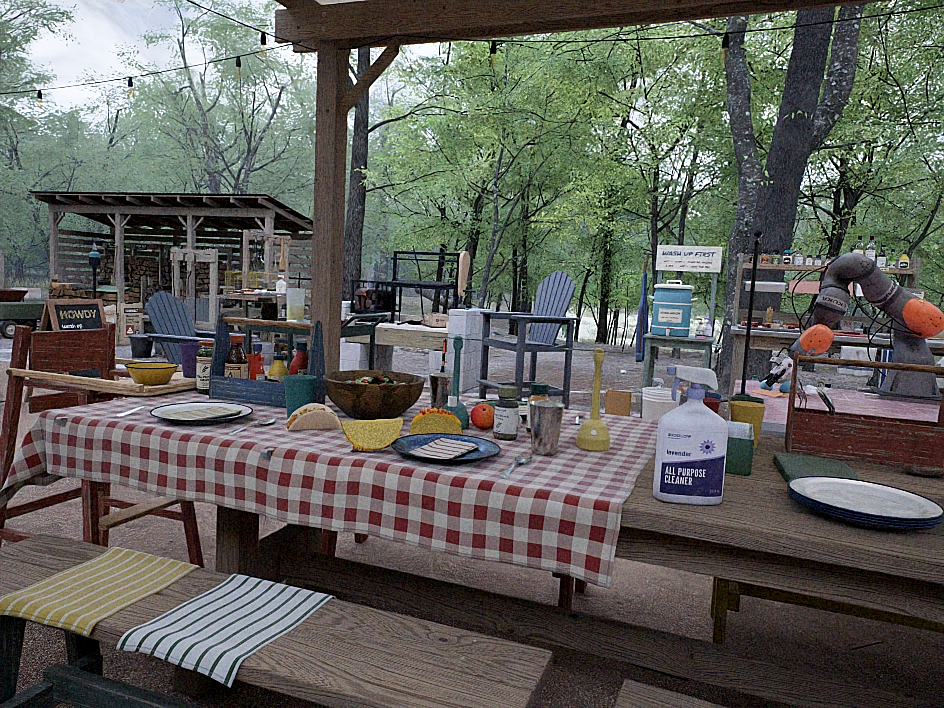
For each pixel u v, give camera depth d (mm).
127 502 2702
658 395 5482
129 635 1329
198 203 12104
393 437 1615
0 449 2351
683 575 2860
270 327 4653
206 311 9433
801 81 7609
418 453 1559
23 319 10327
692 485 1339
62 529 3017
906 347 3350
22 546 1717
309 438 1719
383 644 1336
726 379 7999
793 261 5748
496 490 1394
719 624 2245
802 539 1200
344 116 4227
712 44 10154
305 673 1228
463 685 1215
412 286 7396
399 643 1343
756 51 10513
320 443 1668
